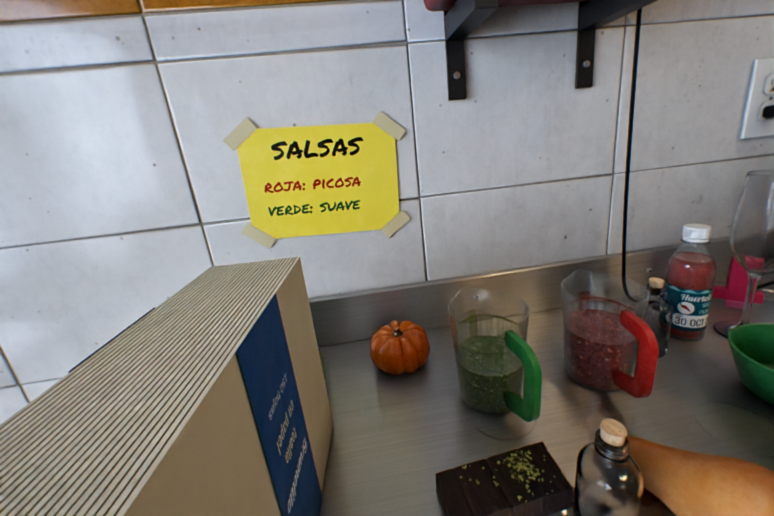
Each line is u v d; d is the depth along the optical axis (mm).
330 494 304
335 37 428
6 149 414
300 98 442
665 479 254
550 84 479
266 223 478
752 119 526
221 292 256
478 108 475
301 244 495
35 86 401
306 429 279
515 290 546
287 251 495
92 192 440
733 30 492
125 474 114
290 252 496
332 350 517
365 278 523
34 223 441
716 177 556
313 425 303
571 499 272
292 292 286
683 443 317
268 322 224
